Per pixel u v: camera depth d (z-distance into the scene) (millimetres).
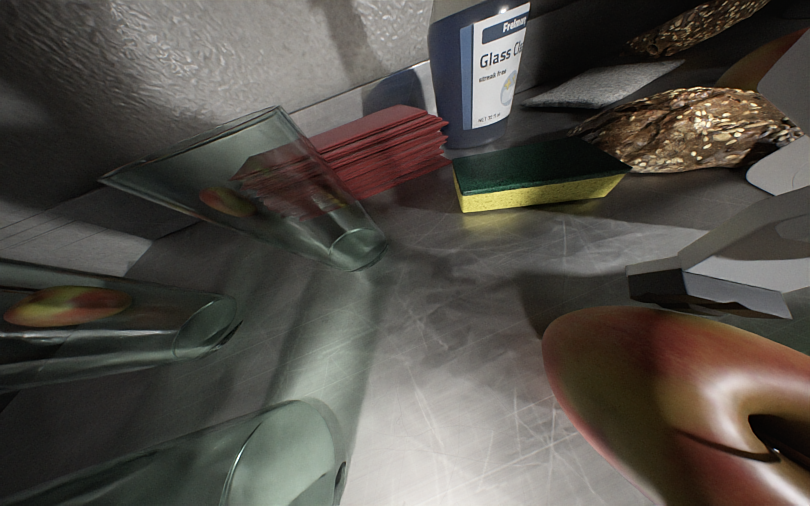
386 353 100
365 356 102
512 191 126
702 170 125
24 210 234
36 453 113
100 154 218
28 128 186
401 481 69
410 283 125
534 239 123
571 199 131
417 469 70
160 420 107
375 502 68
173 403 112
